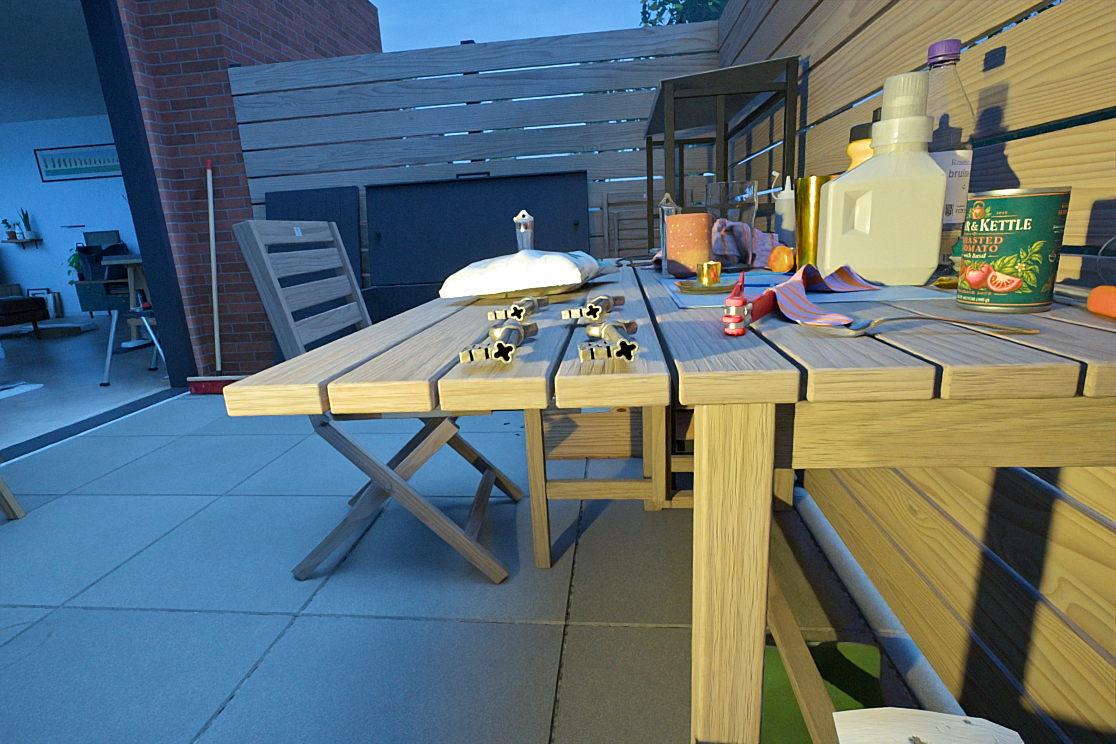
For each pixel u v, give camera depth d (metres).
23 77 5.667
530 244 1.385
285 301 1.245
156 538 1.688
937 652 0.979
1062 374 0.327
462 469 2.067
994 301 0.482
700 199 3.035
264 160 3.247
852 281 0.686
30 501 1.997
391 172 3.184
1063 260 0.679
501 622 1.252
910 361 0.348
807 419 0.409
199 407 3.061
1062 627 0.697
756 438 0.404
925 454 0.406
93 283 7.489
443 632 1.222
